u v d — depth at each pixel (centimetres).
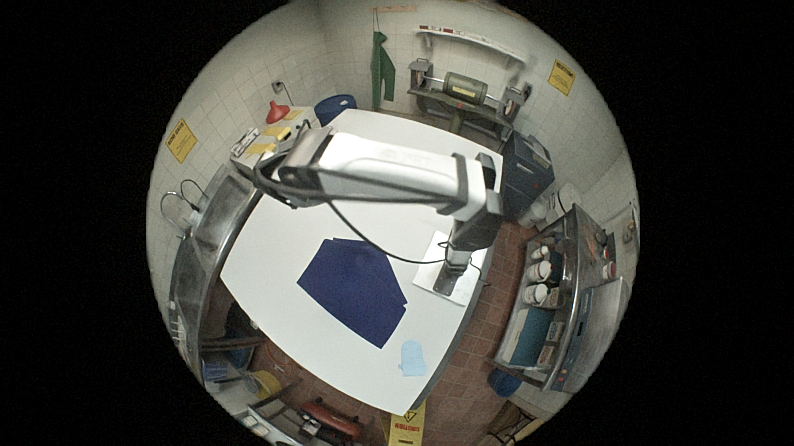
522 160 96.0
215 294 61.5
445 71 100.2
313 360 47.7
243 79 58.8
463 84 81.3
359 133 91.2
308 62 100.4
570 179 110.2
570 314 49.0
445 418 86.4
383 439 75.8
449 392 100.3
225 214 92.8
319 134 17.6
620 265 39.1
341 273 61.2
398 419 68.2
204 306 49.4
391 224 68.4
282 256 63.9
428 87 109.3
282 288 58.6
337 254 63.7
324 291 58.5
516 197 125.5
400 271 61.3
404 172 17.3
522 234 156.3
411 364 47.1
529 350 81.6
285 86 99.1
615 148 39.5
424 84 108.1
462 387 101.2
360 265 60.7
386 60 106.7
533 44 36.8
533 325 89.7
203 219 72.9
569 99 54.1
